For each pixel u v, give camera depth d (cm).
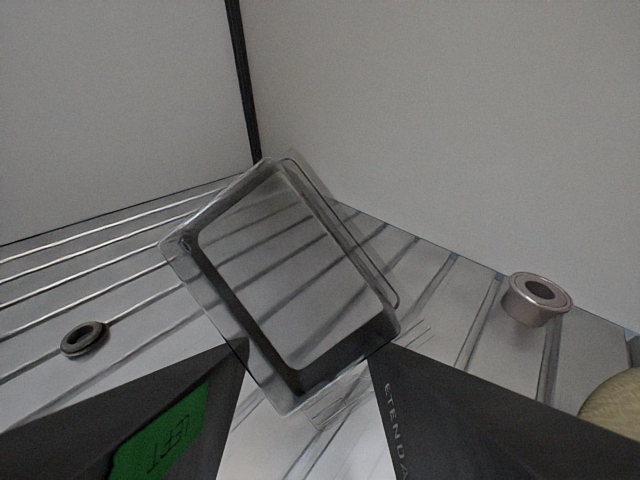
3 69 28.7
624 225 20.2
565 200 22.2
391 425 7.9
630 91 17.3
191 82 43.1
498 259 28.7
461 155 26.9
